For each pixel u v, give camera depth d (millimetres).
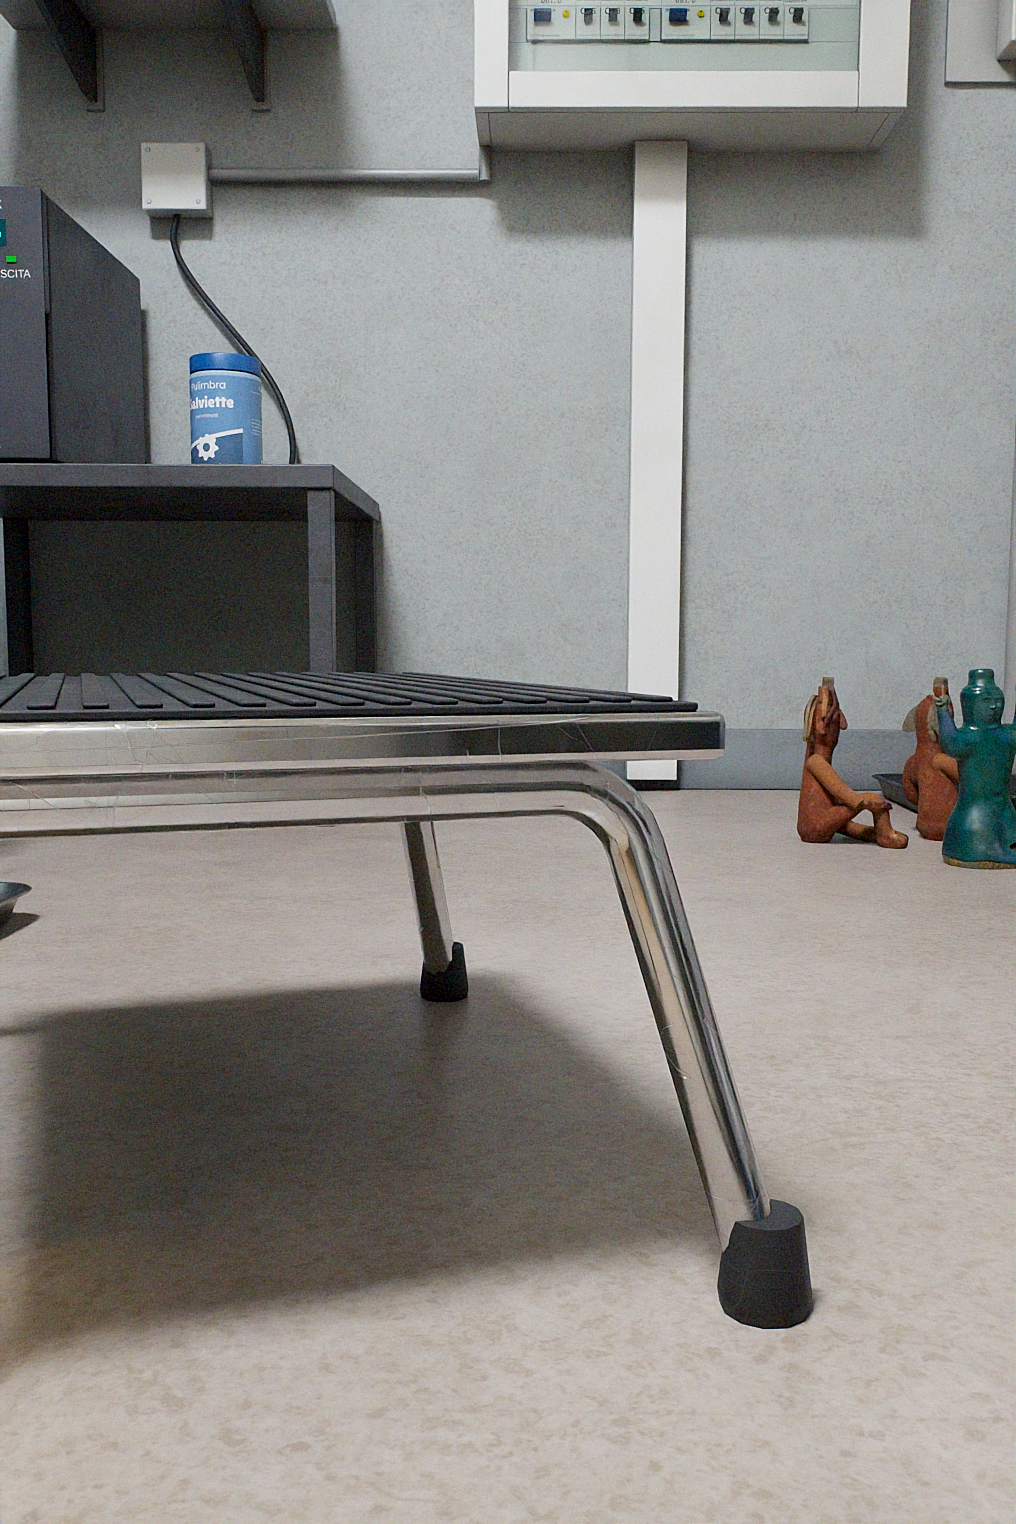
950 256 2003
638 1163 589
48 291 1613
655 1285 477
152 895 1202
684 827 1661
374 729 408
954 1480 367
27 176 2007
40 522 2065
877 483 2041
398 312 2022
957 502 2043
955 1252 504
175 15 1921
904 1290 474
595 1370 421
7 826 394
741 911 1143
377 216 2007
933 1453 379
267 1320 451
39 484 1605
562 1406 401
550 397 2033
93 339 1775
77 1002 846
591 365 2027
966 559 2052
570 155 1994
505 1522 348
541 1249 505
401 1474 368
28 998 855
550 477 2047
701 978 461
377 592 2070
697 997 458
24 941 1017
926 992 880
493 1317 454
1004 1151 605
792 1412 399
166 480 1602
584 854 1446
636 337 1974
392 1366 423
